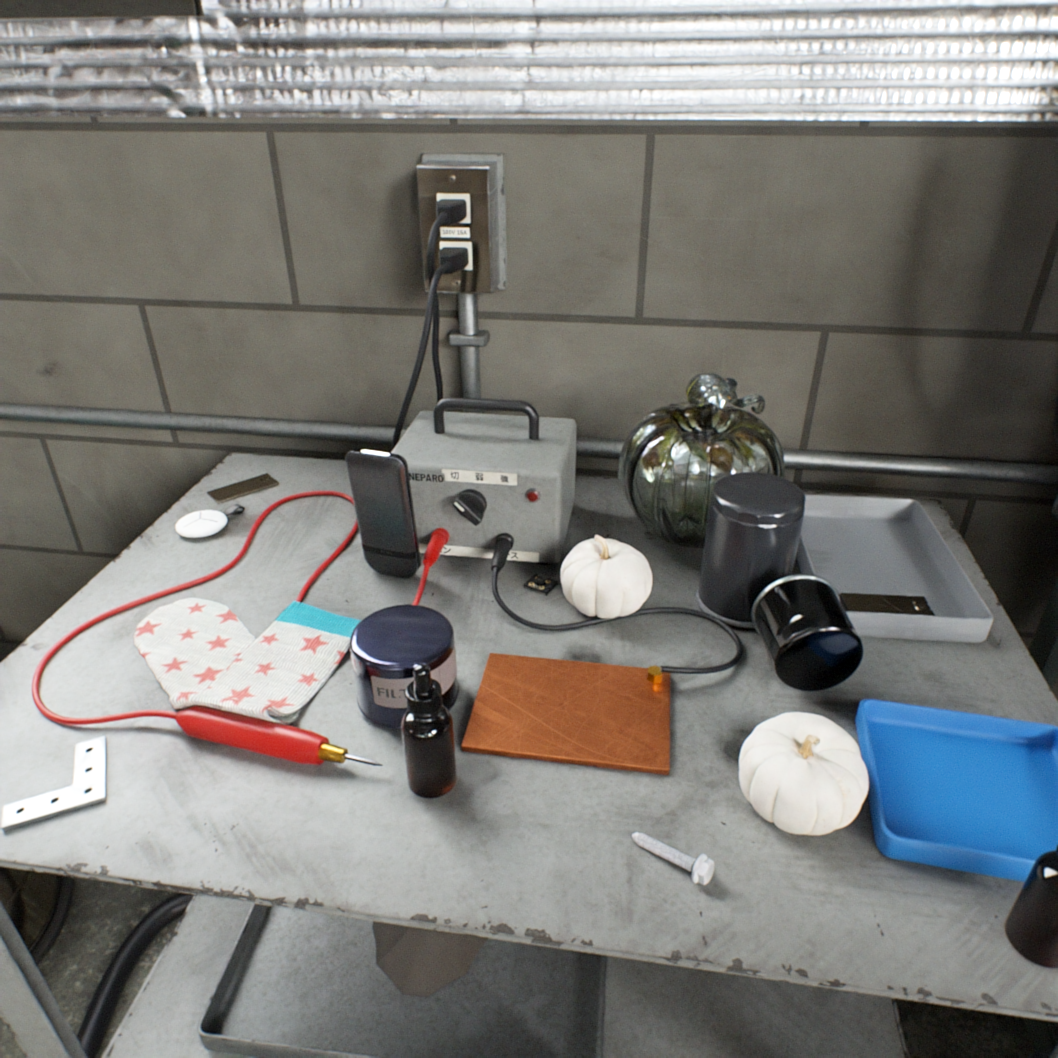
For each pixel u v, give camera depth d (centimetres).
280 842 50.4
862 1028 80.3
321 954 86.9
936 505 86.8
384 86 84.1
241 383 104.7
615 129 82.8
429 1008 82.0
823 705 60.6
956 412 92.1
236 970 85.1
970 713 56.8
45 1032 65.8
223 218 93.9
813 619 59.0
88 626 69.3
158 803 53.1
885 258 85.0
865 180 81.6
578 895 47.2
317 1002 82.6
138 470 114.5
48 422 112.7
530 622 68.3
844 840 50.3
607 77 80.5
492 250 86.1
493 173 83.6
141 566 77.6
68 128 91.4
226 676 62.9
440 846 50.1
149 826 51.6
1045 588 101.7
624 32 78.3
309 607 70.5
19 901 119.0
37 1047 67.6
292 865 49.0
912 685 62.4
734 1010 81.9
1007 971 43.1
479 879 48.1
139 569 77.1
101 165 93.0
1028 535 98.4
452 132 85.3
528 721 58.5
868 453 96.3
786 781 48.3
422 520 75.7
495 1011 81.7
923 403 92.2
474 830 51.1
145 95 88.3
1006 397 90.4
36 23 86.3
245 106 87.2
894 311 87.6
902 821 51.1
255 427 105.0
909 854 48.3
